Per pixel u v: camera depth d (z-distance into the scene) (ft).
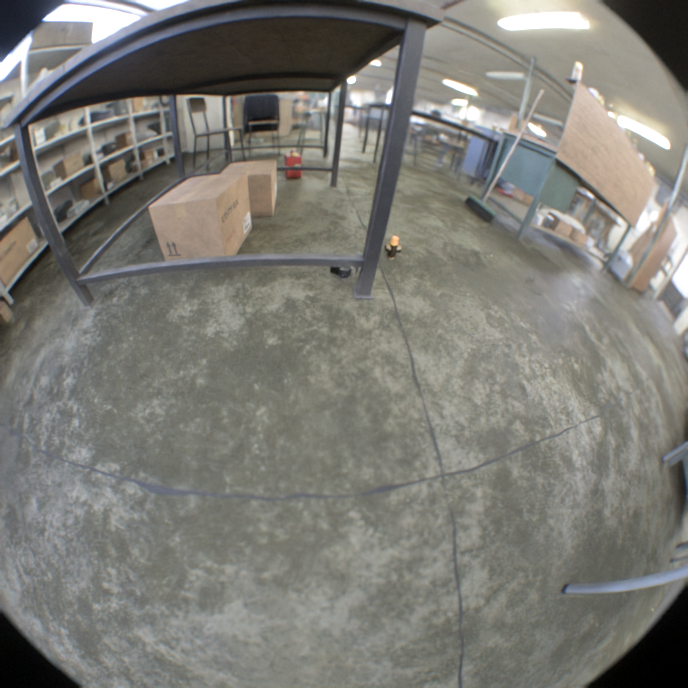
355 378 2.164
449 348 2.480
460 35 5.960
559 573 0.875
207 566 1.062
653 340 3.725
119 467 1.354
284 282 2.900
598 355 2.721
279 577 1.104
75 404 1.561
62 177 3.187
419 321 2.690
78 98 0.826
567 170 3.402
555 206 4.307
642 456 1.435
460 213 5.467
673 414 1.803
